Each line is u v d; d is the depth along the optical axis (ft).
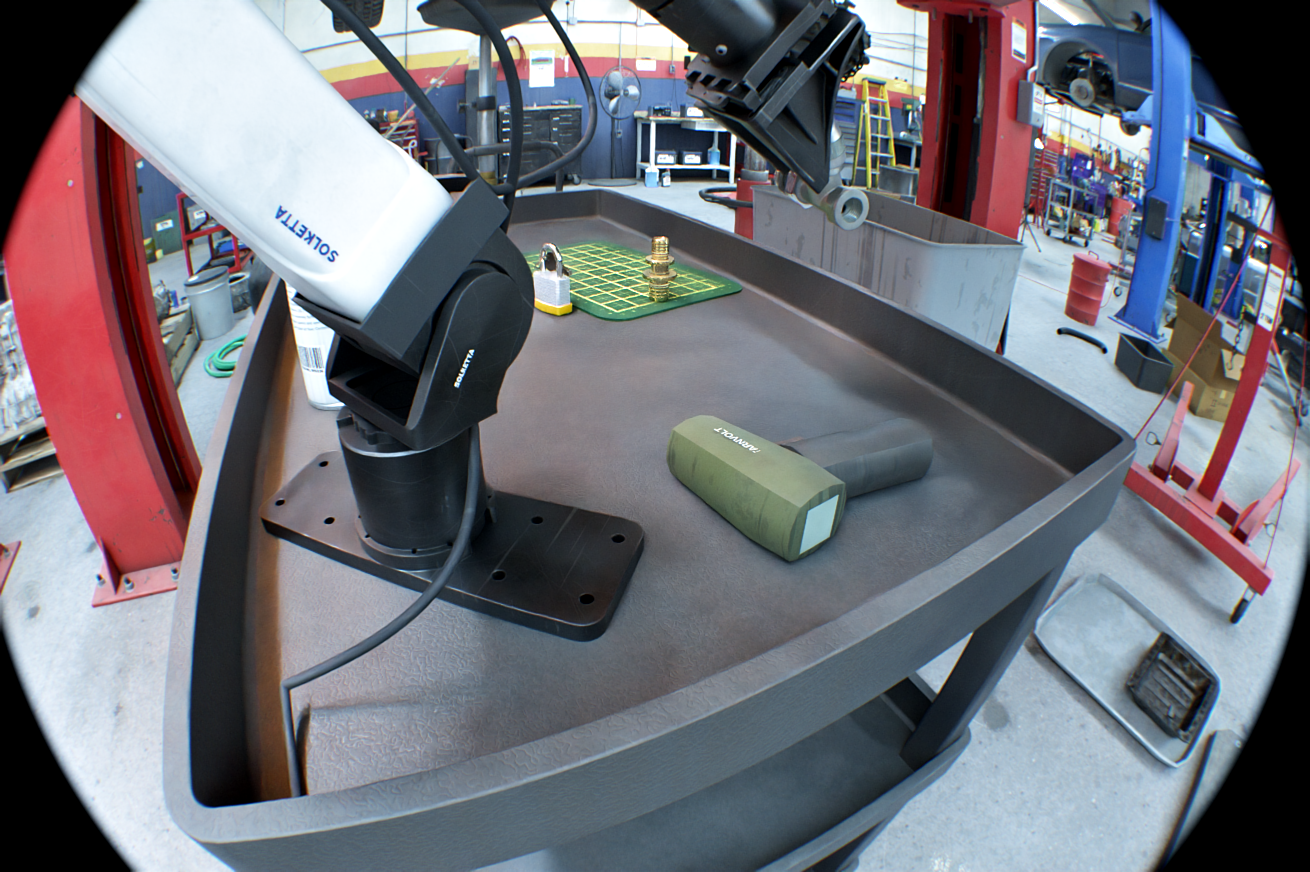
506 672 0.723
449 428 0.727
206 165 0.410
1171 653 3.463
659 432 1.234
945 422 1.303
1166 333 12.076
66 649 3.175
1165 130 8.896
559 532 0.913
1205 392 7.434
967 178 7.648
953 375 1.382
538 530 0.915
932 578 0.655
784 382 1.445
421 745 0.615
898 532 0.971
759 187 3.870
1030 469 1.138
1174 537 4.937
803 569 0.899
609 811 0.539
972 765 3.144
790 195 1.322
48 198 2.418
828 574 0.889
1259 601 3.787
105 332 3.225
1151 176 9.856
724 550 0.937
